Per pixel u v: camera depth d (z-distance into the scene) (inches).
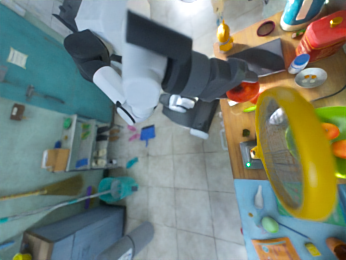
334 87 20.00
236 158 23.75
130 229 66.23
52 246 41.56
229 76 10.09
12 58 54.22
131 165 72.91
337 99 19.59
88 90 79.14
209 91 11.48
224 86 10.80
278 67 23.46
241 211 31.93
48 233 47.88
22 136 52.66
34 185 53.49
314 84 20.88
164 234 57.51
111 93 18.19
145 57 7.63
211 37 67.09
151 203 63.60
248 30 27.82
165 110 63.29
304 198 5.88
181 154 61.35
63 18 20.82
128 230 66.66
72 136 57.98
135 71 7.32
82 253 48.57
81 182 66.37
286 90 6.80
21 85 54.97
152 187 65.18
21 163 51.39
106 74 18.13
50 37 66.73
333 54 20.46
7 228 46.73
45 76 62.26
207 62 9.27
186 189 56.84
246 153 22.47
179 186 58.61
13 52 54.78
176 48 7.30
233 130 24.96
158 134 70.34
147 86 7.84
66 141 59.43
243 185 32.73
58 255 42.91
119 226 63.09
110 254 42.70
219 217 49.02
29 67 58.08
